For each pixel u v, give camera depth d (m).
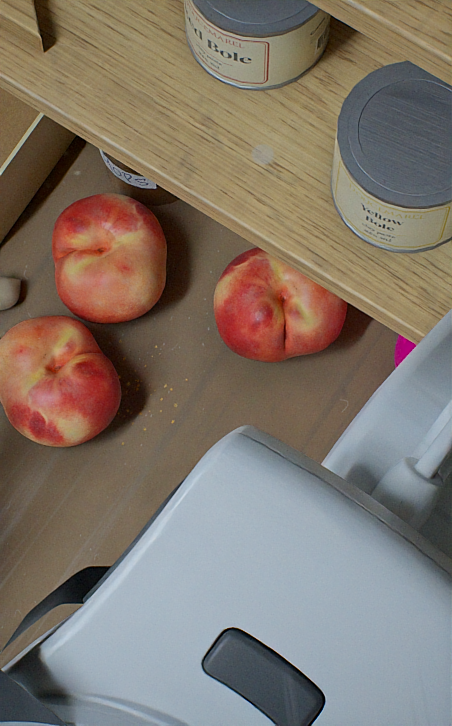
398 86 0.962
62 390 1.286
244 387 1.369
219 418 1.362
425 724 0.314
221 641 0.318
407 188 0.943
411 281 1.001
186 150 1.025
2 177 1.325
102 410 1.301
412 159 0.949
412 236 0.983
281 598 0.318
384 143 0.952
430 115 0.957
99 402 1.297
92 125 1.030
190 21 1.009
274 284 1.314
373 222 0.978
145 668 0.322
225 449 0.322
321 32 1.011
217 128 1.029
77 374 1.289
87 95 1.035
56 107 1.033
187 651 0.320
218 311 1.327
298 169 1.021
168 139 1.027
